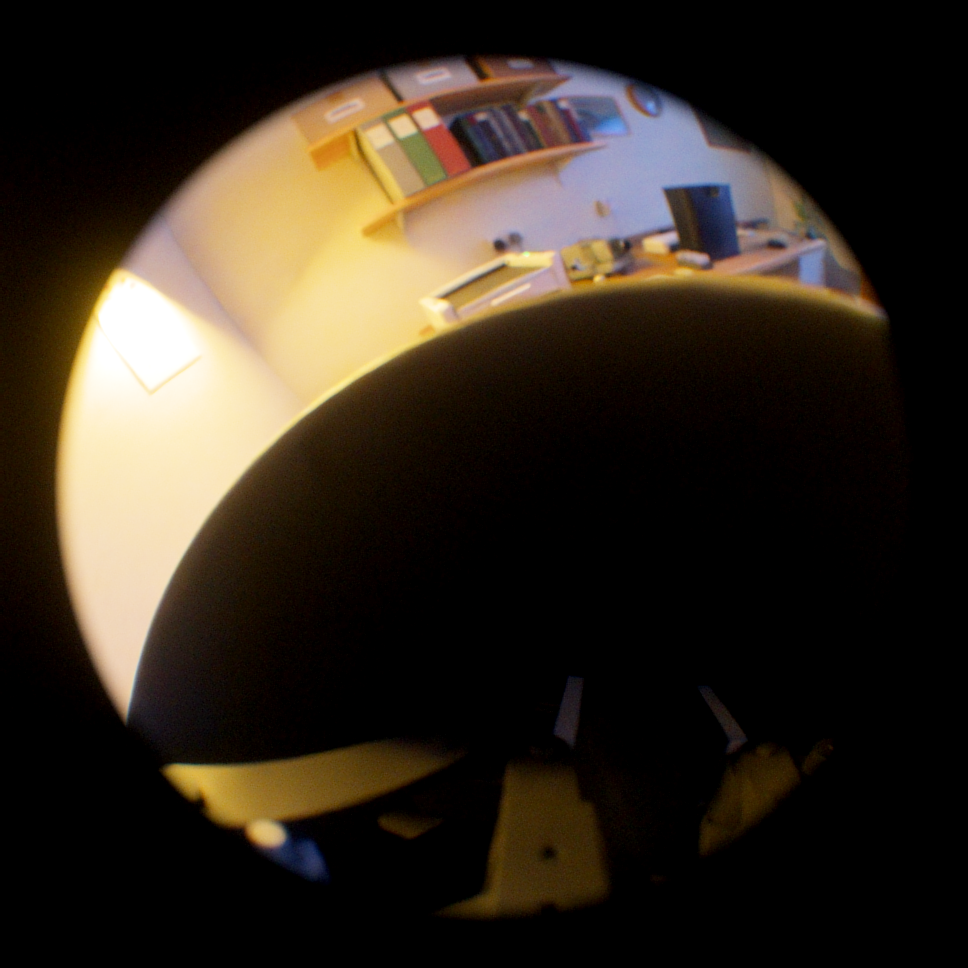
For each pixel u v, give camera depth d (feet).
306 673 0.245
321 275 2.912
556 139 1.998
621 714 0.472
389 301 3.450
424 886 0.187
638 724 0.438
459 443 0.201
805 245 2.048
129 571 0.806
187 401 1.699
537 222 3.274
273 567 0.216
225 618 0.190
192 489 1.513
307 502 0.213
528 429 0.183
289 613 0.231
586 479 0.197
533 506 0.228
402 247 3.051
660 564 0.231
